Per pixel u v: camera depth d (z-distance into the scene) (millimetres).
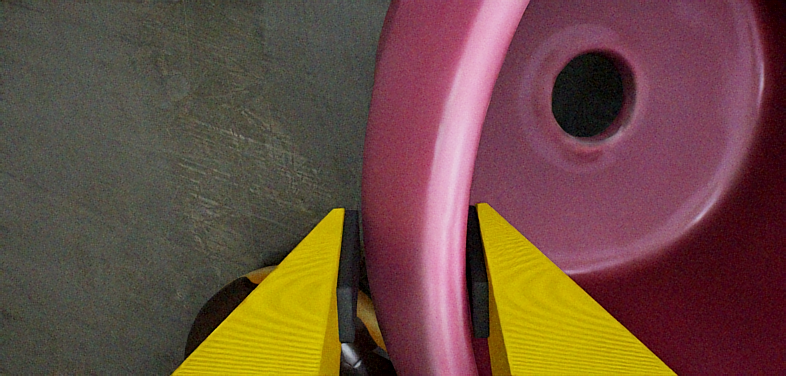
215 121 488
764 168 311
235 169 491
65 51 511
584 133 423
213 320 474
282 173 482
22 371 579
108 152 517
